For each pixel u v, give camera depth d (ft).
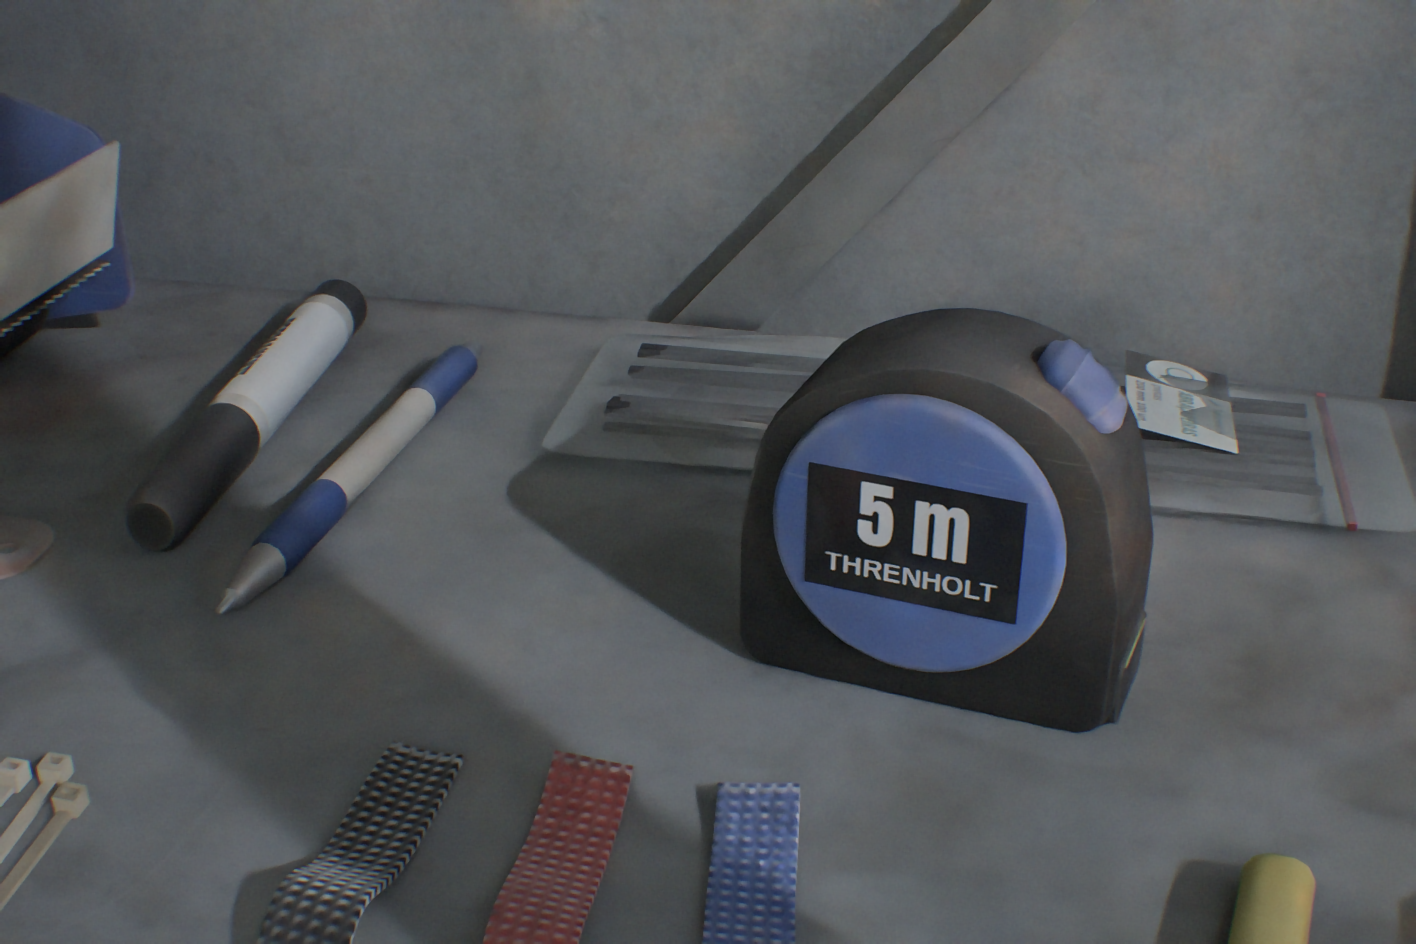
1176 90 1.550
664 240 1.709
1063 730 1.103
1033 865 0.986
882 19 1.580
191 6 1.706
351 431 1.462
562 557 1.286
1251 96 1.538
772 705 1.125
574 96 1.668
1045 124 1.588
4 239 1.363
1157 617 1.224
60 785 1.023
